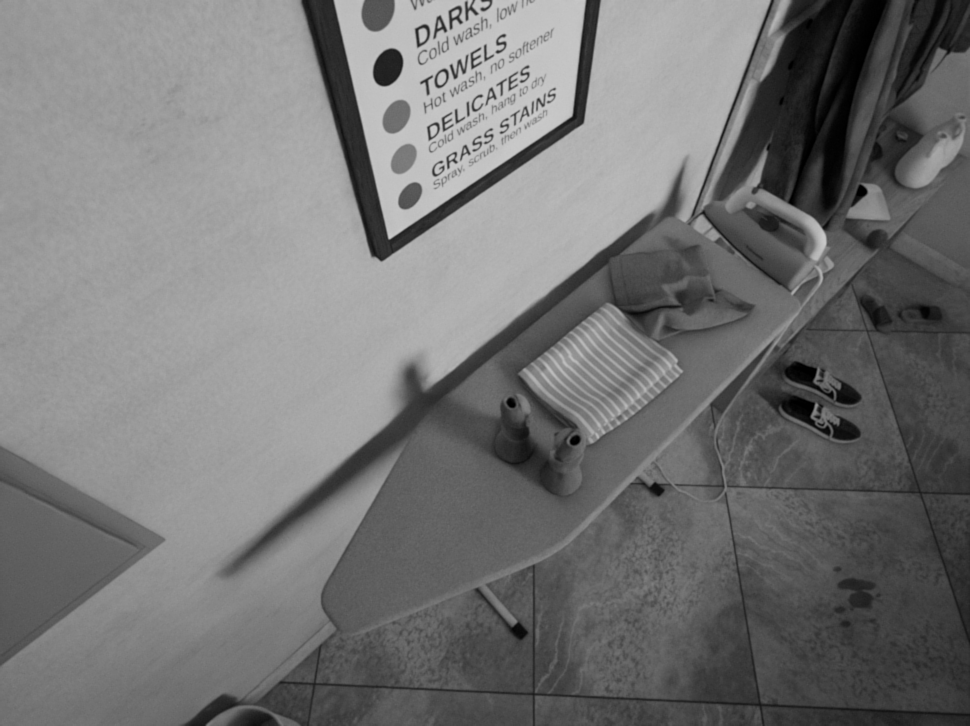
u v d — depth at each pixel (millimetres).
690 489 1993
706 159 1487
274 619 1443
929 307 2263
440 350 1156
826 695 1688
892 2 1075
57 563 767
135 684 1161
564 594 1839
